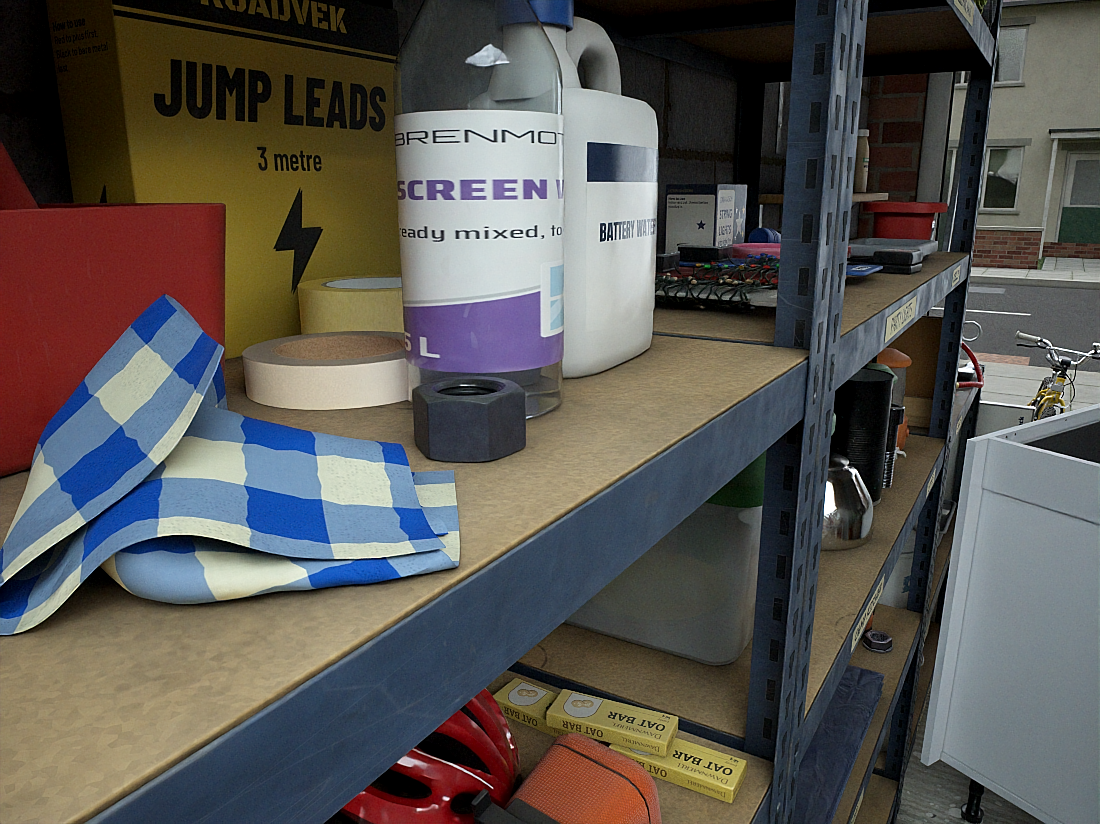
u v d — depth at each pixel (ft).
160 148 1.706
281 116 1.961
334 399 1.476
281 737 0.651
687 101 4.721
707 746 2.397
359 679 0.722
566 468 1.167
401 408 1.490
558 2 1.552
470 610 0.856
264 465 0.905
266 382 1.497
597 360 1.720
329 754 0.702
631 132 1.713
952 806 6.201
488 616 0.887
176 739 0.593
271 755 0.644
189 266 1.300
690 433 1.349
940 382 5.243
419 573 0.832
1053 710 5.031
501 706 2.540
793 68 1.883
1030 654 5.110
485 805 1.788
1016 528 5.075
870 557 3.612
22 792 0.539
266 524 0.813
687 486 1.347
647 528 1.228
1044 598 4.985
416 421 1.244
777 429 1.765
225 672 0.677
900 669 4.979
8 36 1.725
